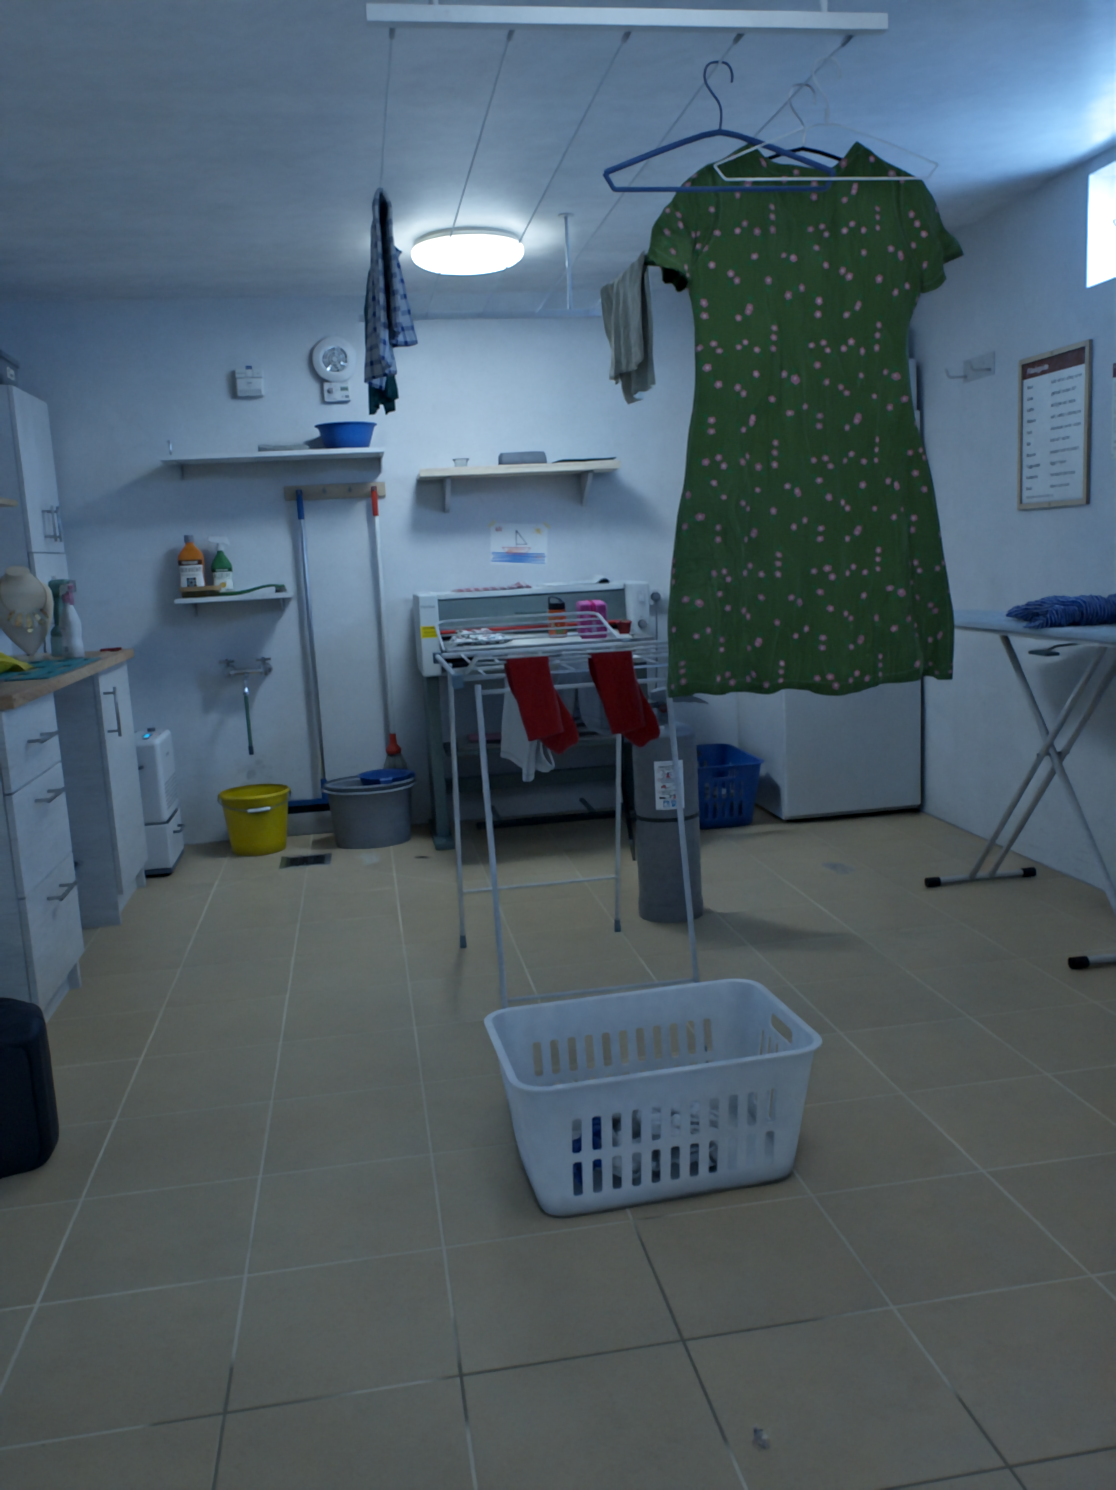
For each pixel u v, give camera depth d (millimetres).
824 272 2120
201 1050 2954
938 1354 1723
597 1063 2430
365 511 5088
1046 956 3293
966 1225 2039
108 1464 1595
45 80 2654
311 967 3519
